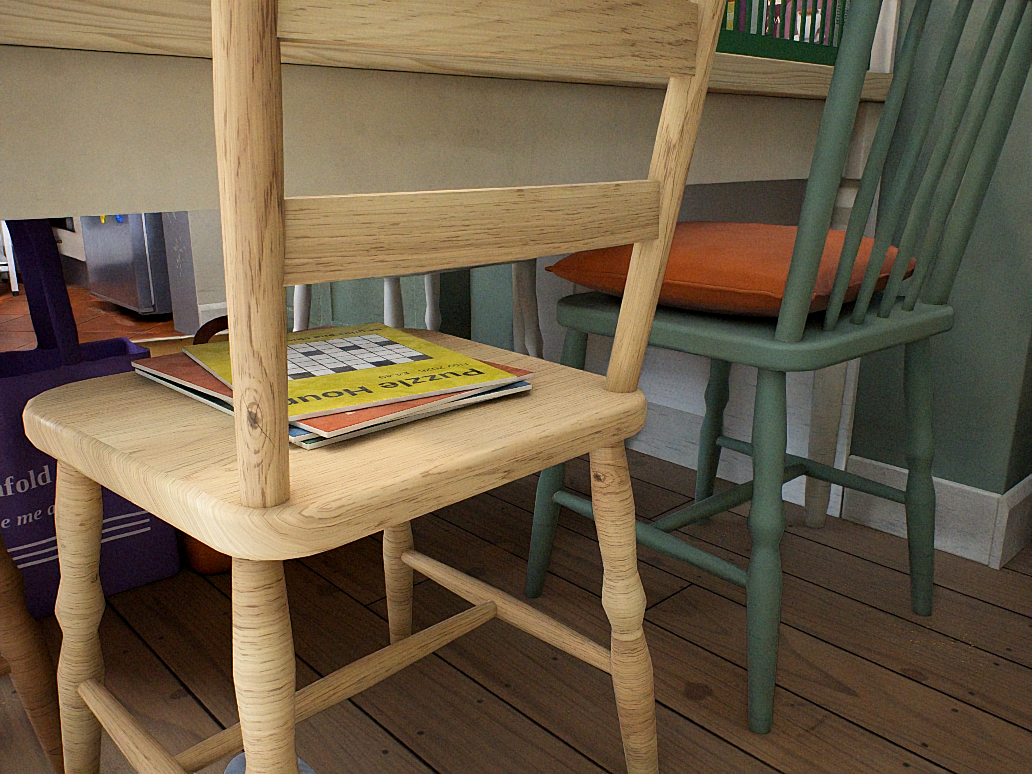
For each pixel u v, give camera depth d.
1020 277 1.271
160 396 0.702
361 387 0.655
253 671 0.514
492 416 0.651
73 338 1.168
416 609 1.242
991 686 1.067
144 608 1.244
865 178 0.874
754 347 0.909
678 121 0.633
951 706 1.029
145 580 1.304
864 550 1.423
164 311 3.206
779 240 1.025
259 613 0.511
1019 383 1.299
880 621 1.212
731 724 0.997
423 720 1.003
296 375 0.689
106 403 0.683
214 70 0.394
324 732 0.983
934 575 1.341
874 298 1.147
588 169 0.933
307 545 0.490
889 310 1.018
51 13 0.526
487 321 2.184
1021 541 1.418
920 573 1.207
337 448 0.582
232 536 0.487
